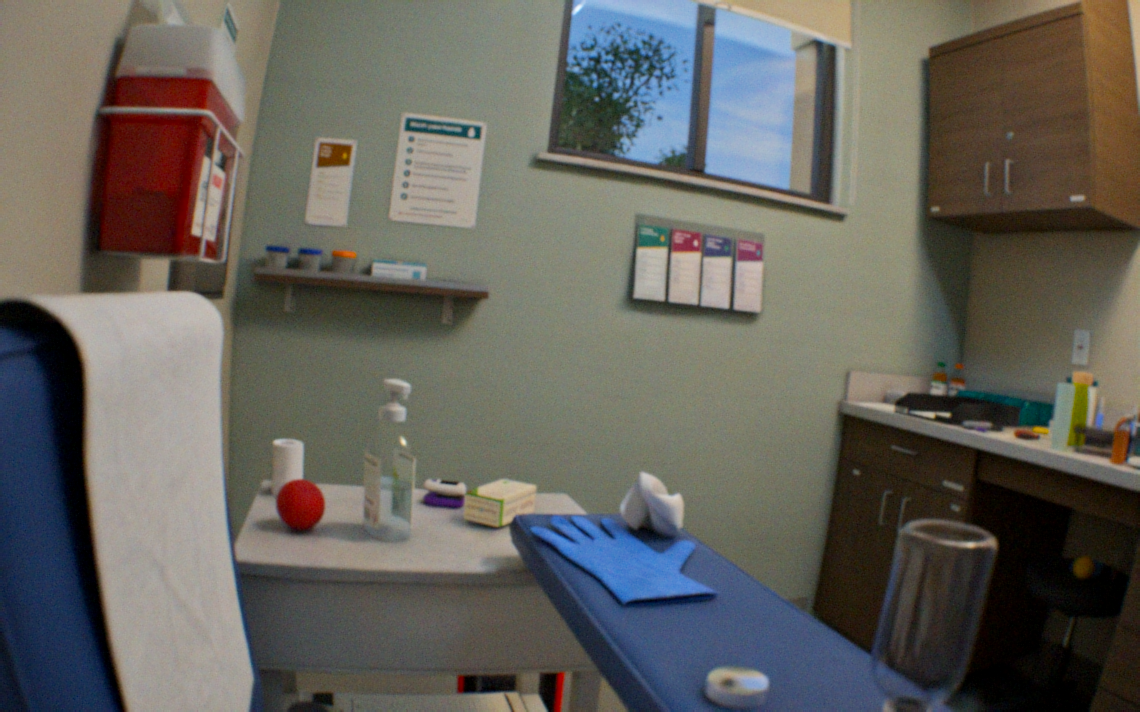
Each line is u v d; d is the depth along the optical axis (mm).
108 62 669
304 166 1853
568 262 2109
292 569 742
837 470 2471
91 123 660
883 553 2186
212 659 474
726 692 432
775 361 2351
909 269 2496
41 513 232
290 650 757
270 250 1781
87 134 654
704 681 467
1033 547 1999
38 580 220
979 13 2477
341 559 779
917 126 2458
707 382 2282
